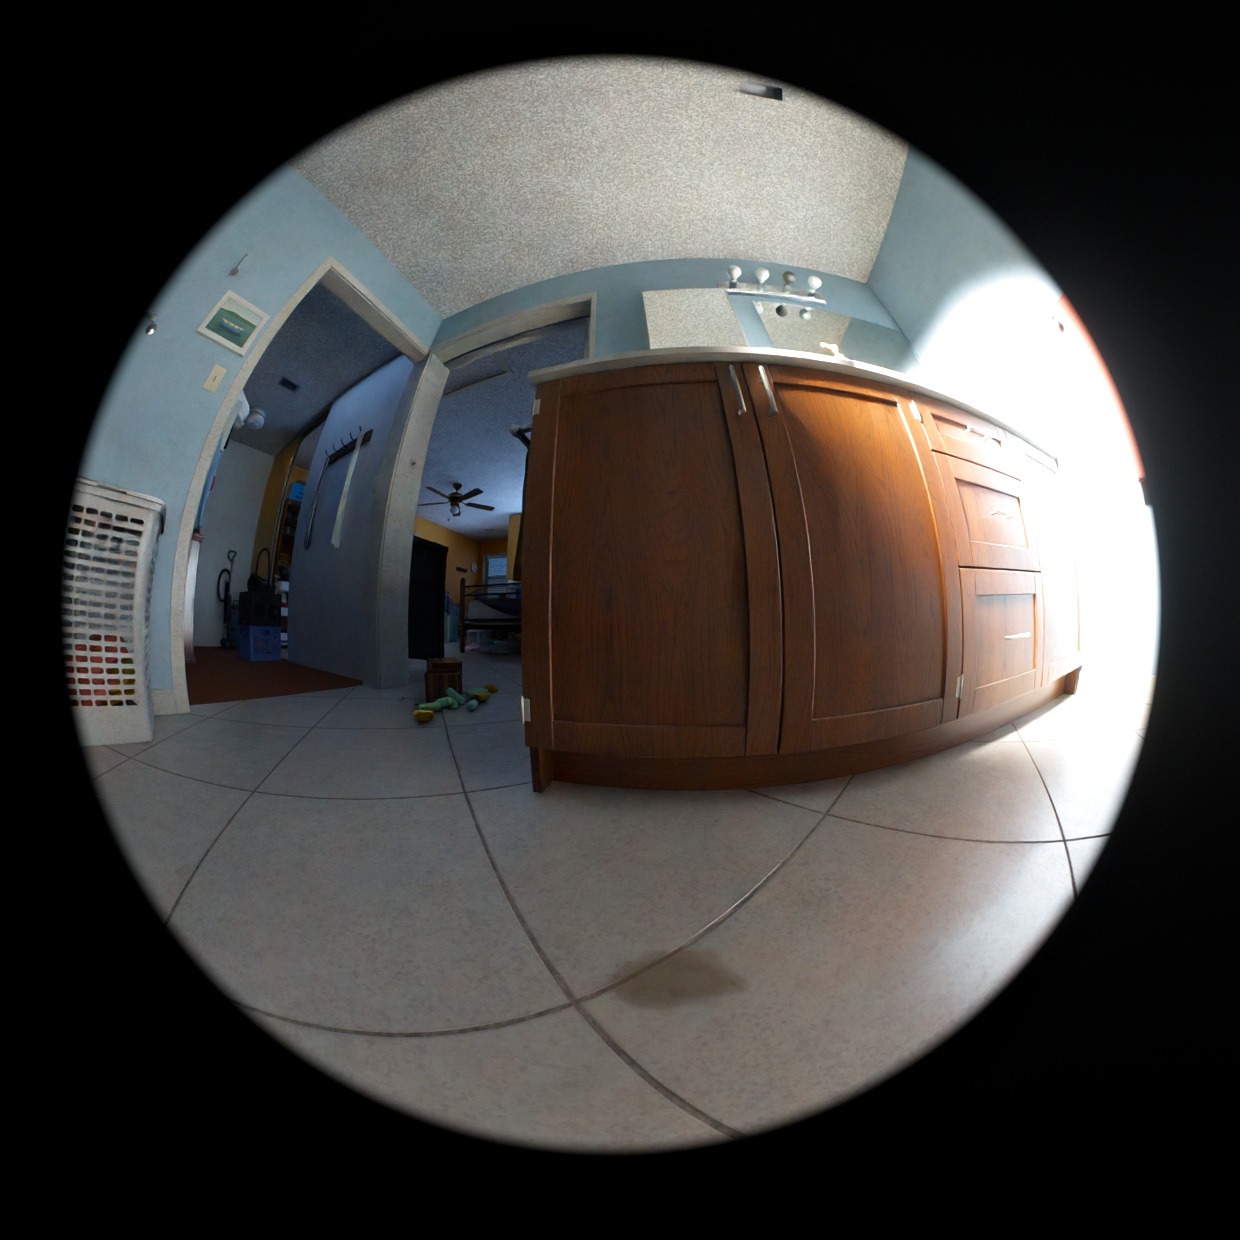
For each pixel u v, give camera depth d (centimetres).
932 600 37.9
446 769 57.5
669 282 110.1
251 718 51.1
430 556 180.8
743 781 50.3
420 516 543.8
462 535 689.2
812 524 44.3
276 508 203.1
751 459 46.3
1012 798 13.6
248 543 207.7
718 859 31.4
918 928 8.1
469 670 213.5
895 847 21.8
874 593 41.1
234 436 147.6
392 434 139.3
